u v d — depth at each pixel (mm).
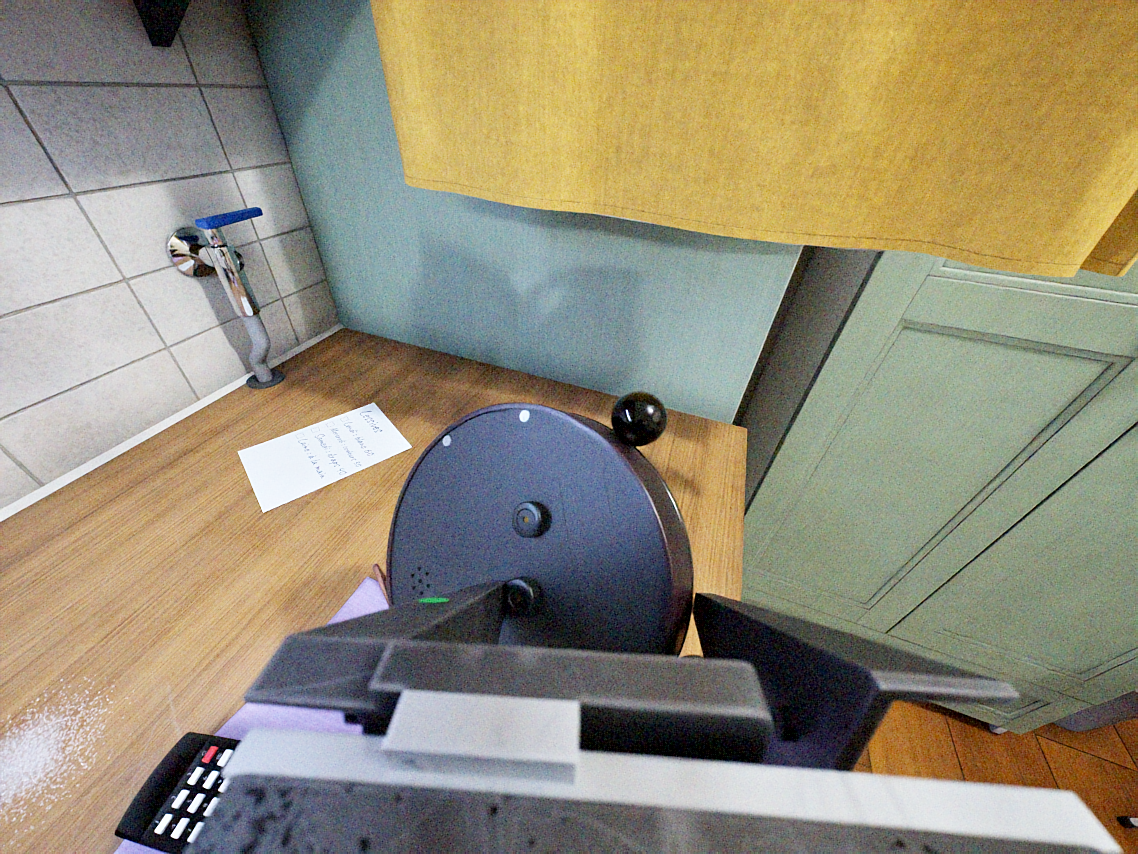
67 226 373
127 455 445
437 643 60
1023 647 875
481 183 293
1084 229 206
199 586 340
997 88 201
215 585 341
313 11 431
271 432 483
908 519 795
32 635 307
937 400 657
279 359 594
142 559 356
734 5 204
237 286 463
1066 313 540
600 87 245
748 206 251
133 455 446
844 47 200
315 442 474
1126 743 1079
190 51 420
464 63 261
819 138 223
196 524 385
